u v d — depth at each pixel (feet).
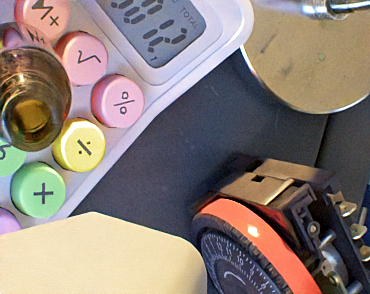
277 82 1.174
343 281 1.107
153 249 0.344
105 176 1.126
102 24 1.060
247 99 1.204
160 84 1.096
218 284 1.149
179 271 0.330
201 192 1.188
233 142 1.201
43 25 0.999
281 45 1.170
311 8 1.184
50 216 1.059
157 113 1.103
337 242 1.087
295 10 1.174
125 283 0.303
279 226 1.016
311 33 1.189
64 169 1.060
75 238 0.345
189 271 0.339
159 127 1.151
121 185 1.137
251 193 1.068
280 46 1.170
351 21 1.215
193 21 1.073
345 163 1.286
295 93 1.188
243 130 1.206
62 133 1.031
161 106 1.099
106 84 1.047
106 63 1.036
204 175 1.187
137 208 1.150
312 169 1.043
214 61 1.082
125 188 1.139
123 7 1.058
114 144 1.085
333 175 1.008
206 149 1.184
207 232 1.096
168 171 1.163
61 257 0.321
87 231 0.356
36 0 0.992
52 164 1.053
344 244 1.075
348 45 1.217
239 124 1.202
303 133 1.249
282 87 1.178
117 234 0.357
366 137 1.297
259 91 1.188
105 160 1.078
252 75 1.162
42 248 0.329
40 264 0.311
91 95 1.076
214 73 1.178
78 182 1.070
